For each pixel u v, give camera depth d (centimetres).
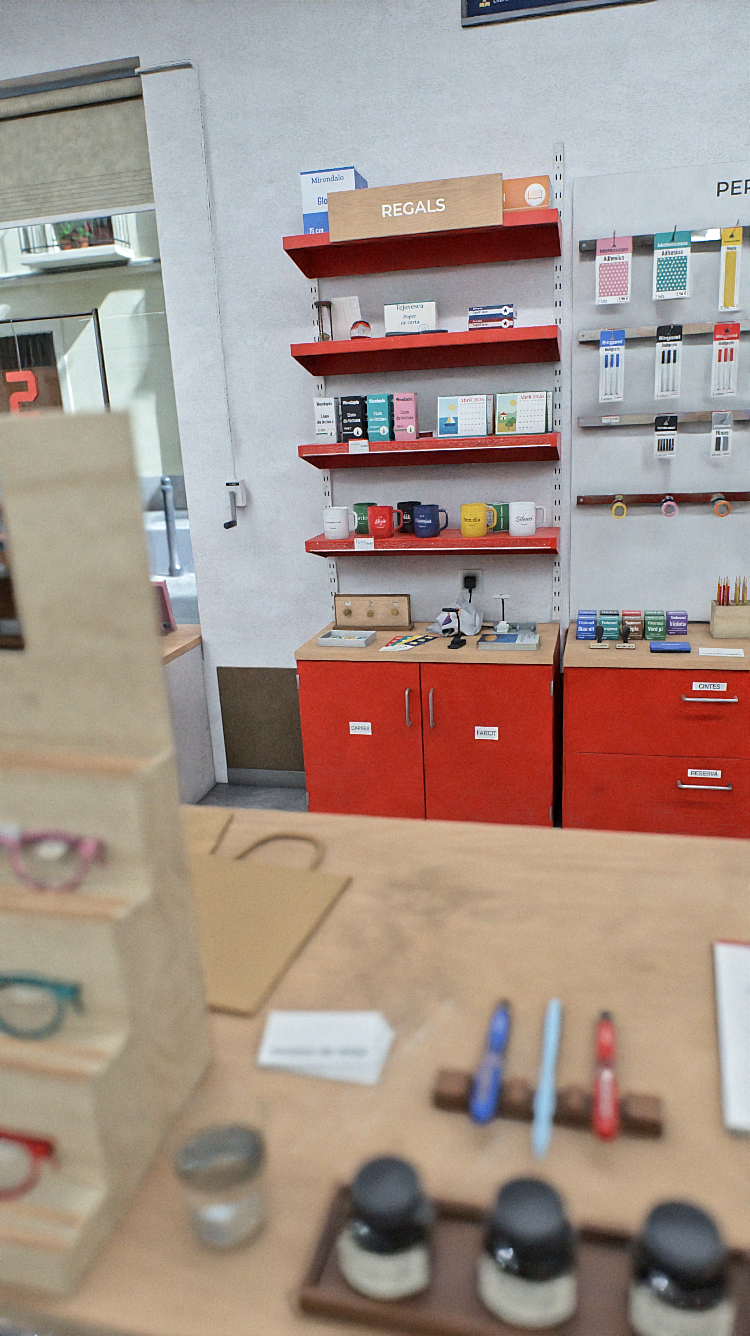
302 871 89.8
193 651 324.7
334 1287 46.4
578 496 278.4
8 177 311.1
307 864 92.2
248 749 339.0
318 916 81.8
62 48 281.9
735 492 267.0
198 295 294.5
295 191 277.6
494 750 271.1
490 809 277.1
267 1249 49.5
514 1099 57.4
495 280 271.1
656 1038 64.3
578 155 255.9
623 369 260.4
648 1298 41.9
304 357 279.6
